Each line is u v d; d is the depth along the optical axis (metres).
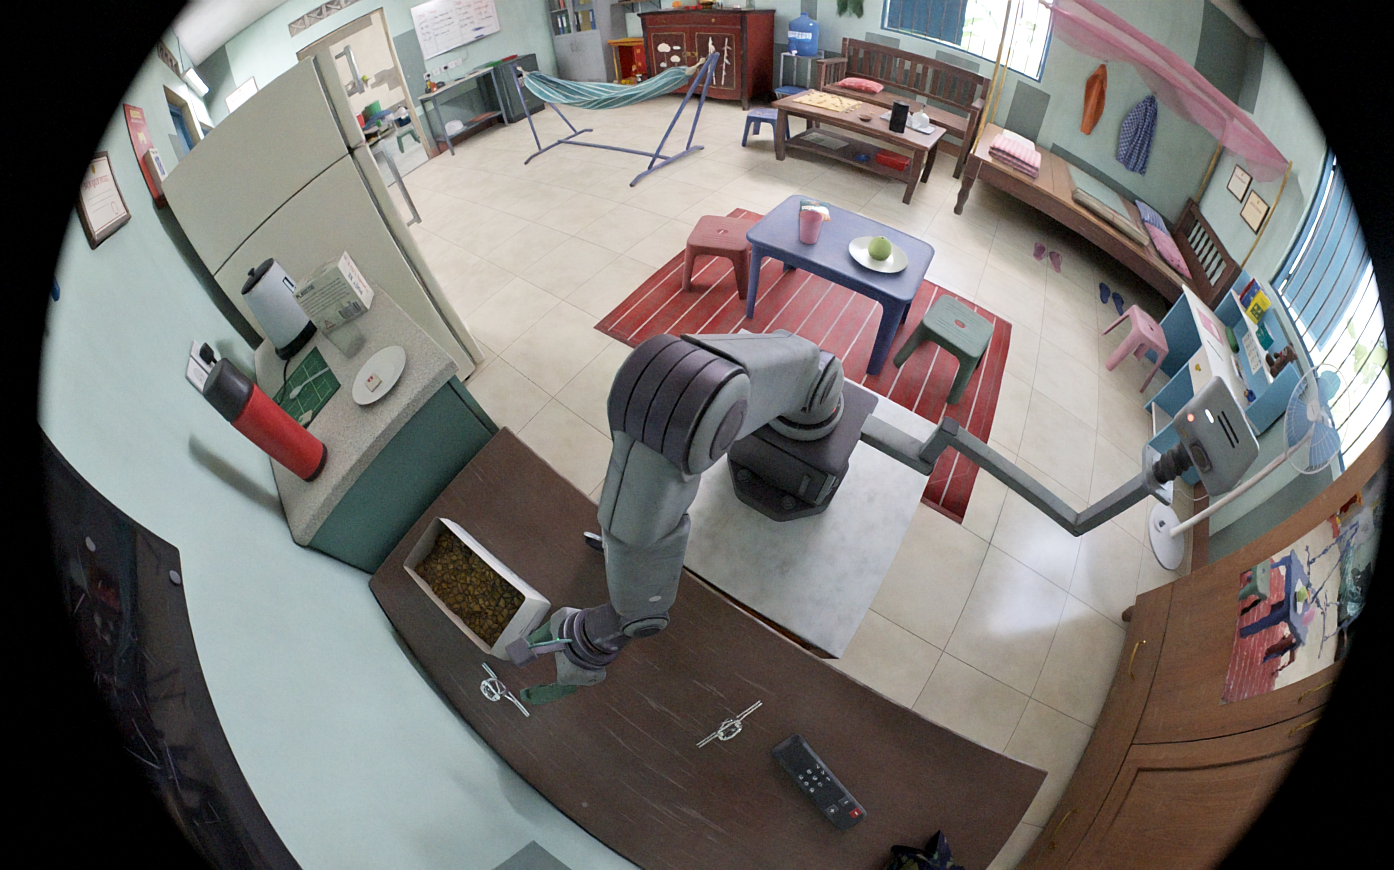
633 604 0.329
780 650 0.535
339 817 0.128
